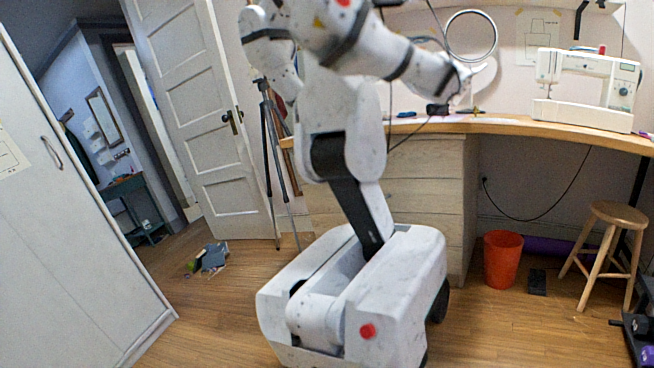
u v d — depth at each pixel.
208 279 1.600
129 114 1.522
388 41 0.356
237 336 1.202
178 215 2.412
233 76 1.161
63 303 0.699
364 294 0.742
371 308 0.708
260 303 0.798
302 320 0.734
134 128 1.621
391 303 0.719
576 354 1.072
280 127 1.399
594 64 0.722
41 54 0.890
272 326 0.809
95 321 0.868
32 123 0.431
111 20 1.009
